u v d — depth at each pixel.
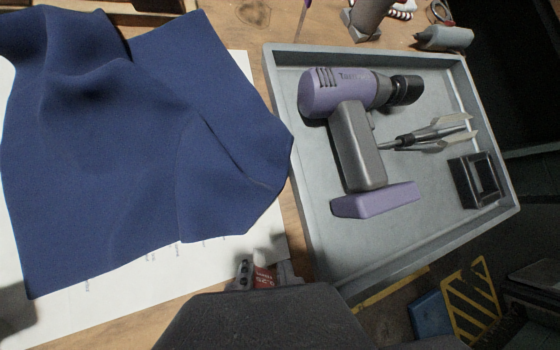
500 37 1.218
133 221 0.144
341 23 0.277
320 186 0.212
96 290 0.137
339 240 0.208
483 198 0.270
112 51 0.156
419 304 1.187
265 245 0.182
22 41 0.130
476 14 1.304
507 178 0.294
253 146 0.184
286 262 0.110
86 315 0.133
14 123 0.137
